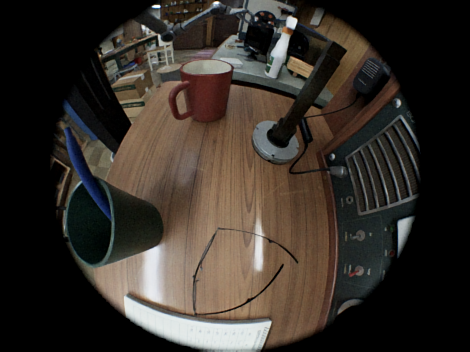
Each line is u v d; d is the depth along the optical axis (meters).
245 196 0.163
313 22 0.365
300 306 0.095
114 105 0.437
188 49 2.505
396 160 0.063
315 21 0.343
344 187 0.147
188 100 0.167
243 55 0.422
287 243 0.142
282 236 0.146
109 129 0.427
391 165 0.070
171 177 0.157
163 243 0.119
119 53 0.788
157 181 0.151
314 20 0.345
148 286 0.087
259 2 0.362
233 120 0.221
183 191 0.152
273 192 0.172
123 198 0.068
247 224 0.148
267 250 0.136
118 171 0.143
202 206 0.149
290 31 0.187
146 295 0.079
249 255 0.130
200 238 0.131
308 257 0.135
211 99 0.163
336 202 0.159
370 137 0.102
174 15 1.510
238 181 0.171
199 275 0.110
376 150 0.093
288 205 0.167
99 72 0.240
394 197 0.062
